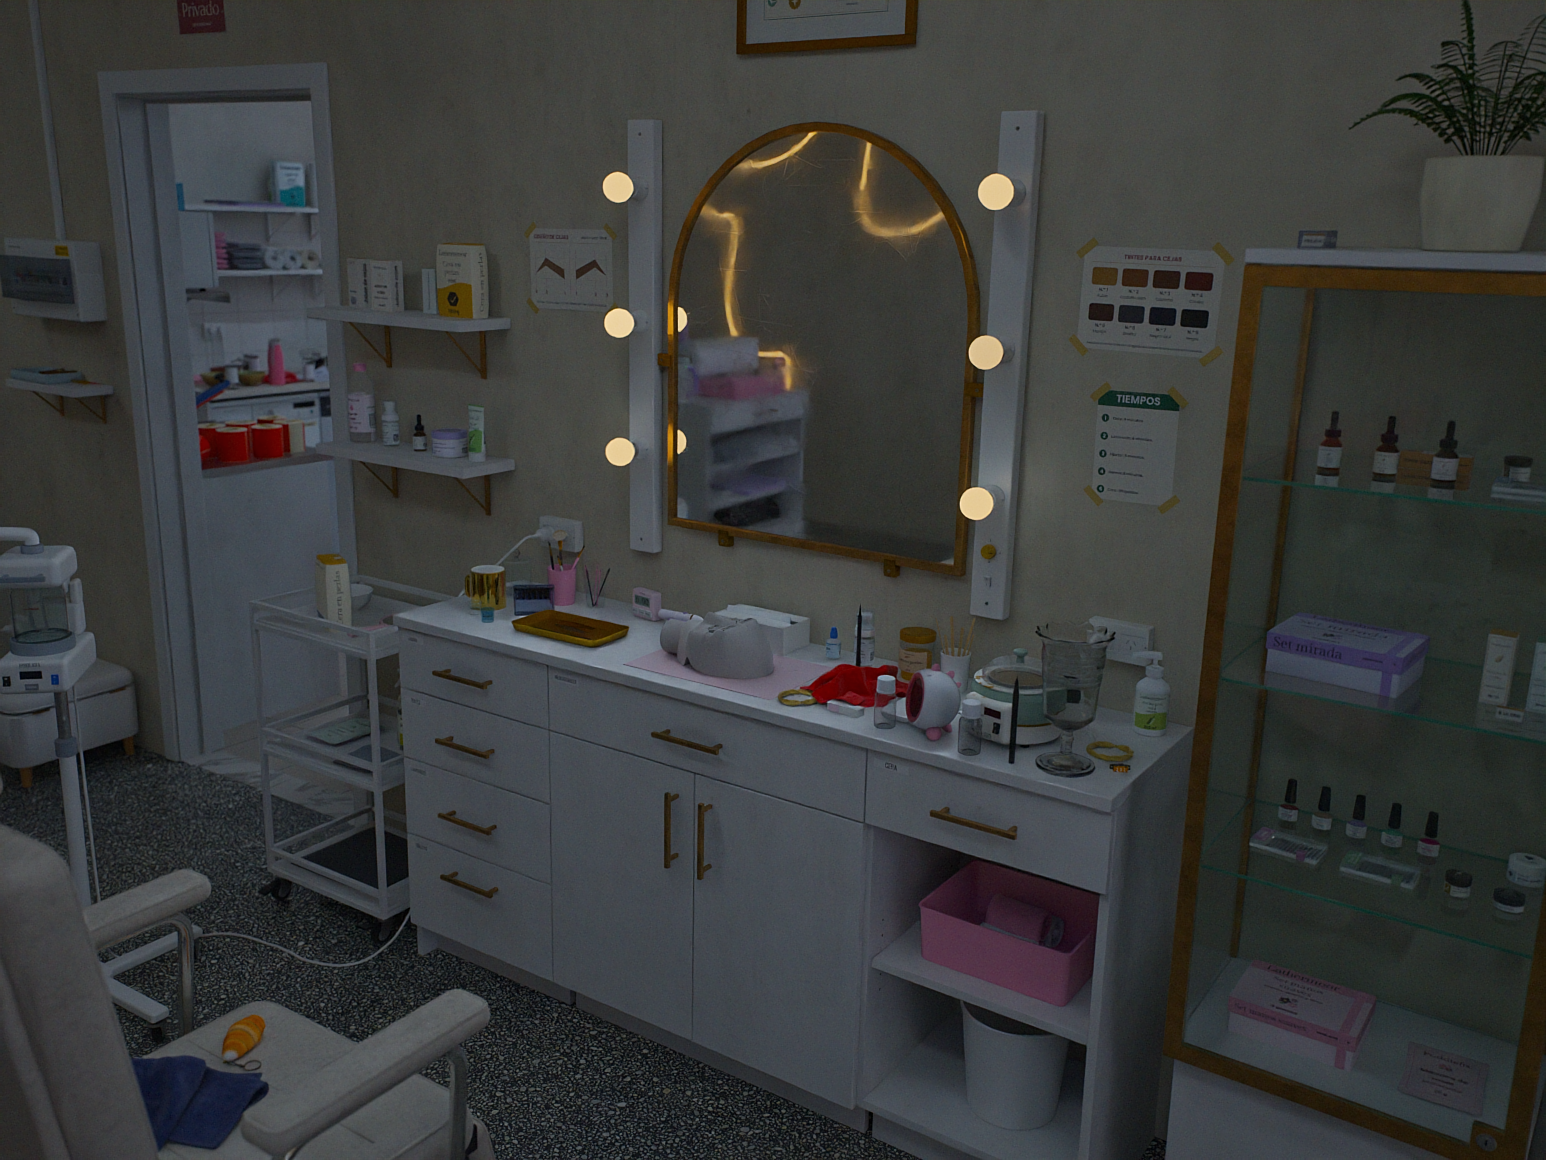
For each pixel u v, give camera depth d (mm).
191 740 4525
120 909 2064
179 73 3807
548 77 3114
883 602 2890
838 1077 2686
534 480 3384
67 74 4109
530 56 3131
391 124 3416
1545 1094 2353
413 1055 1739
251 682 4836
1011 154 2509
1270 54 2272
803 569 2988
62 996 1452
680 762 2756
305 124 7257
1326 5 2213
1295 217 2297
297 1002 3171
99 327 4279
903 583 2854
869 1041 2676
